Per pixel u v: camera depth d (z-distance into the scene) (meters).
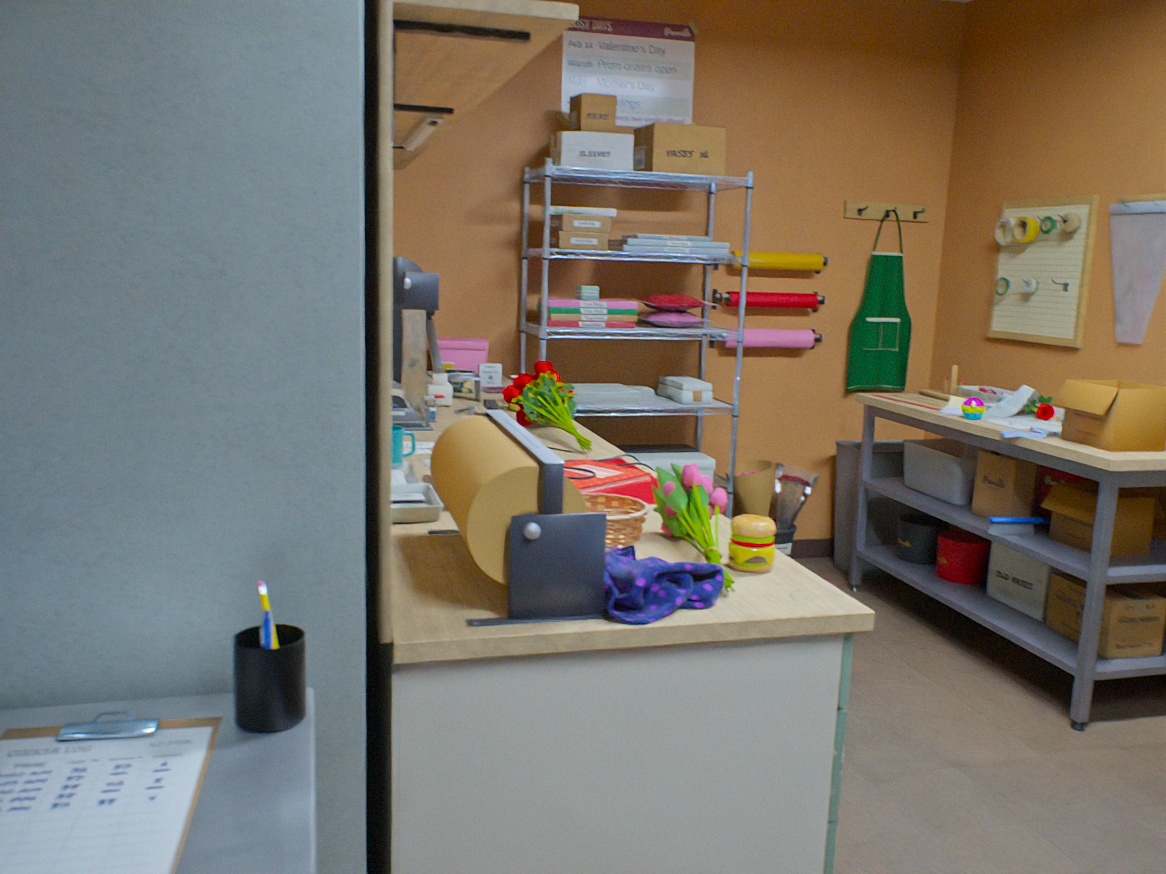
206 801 0.982
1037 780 2.901
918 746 3.084
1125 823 2.688
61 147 1.097
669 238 4.210
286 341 1.194
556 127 4.347
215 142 1.136
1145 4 3.724
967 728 3.218
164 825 0.931
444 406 3.483
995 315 4.525
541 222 4.403
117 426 1.162
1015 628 3.569
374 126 1.315
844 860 2.474
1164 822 2.699
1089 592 3.161
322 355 1.208
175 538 1.202
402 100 2.020
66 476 1.158
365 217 1.548
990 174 4.581
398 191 4.223
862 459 4.452
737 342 4.272
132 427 1.167
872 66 4.675
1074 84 4.073
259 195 1.158
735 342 4.624
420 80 1.782
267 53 1.133
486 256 4.367
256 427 1.203
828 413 4.939
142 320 1.149
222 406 1.189
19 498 1.149
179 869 0.873
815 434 4.941
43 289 1.117
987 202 4.604
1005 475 3.724
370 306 1.451
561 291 4.482
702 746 1.524
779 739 1.558
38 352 1.127
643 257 4.552
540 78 4.292
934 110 4.797
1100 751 3.093
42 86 1.082
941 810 2.720
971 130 4.708
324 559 1.253
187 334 1.164
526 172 4.257
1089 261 3.986
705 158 4.184
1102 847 2.570
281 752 1.083
